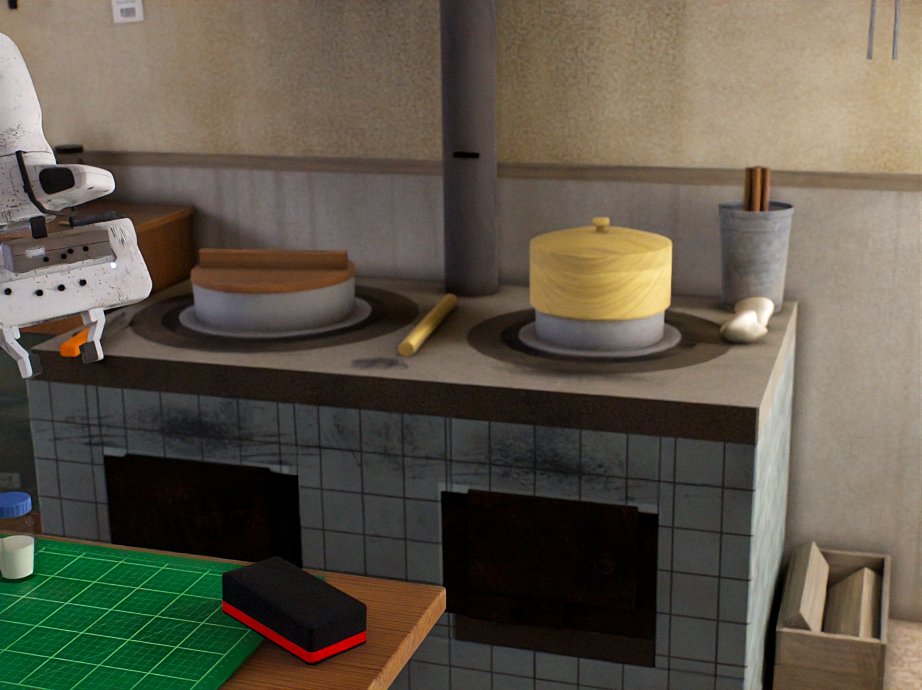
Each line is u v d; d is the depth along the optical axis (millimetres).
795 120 2602
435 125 2828
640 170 2718
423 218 2891
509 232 2839
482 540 2236
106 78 3040
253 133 2963
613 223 2765
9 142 1221
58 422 2459
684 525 2134
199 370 2337
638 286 2315
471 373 2239
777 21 2565
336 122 2896
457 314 2622
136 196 3095
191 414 2366
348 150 2904
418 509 2275
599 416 2131
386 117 2858
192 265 3078
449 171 2709
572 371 2233
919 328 2631
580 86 2714
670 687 2215
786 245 2563
